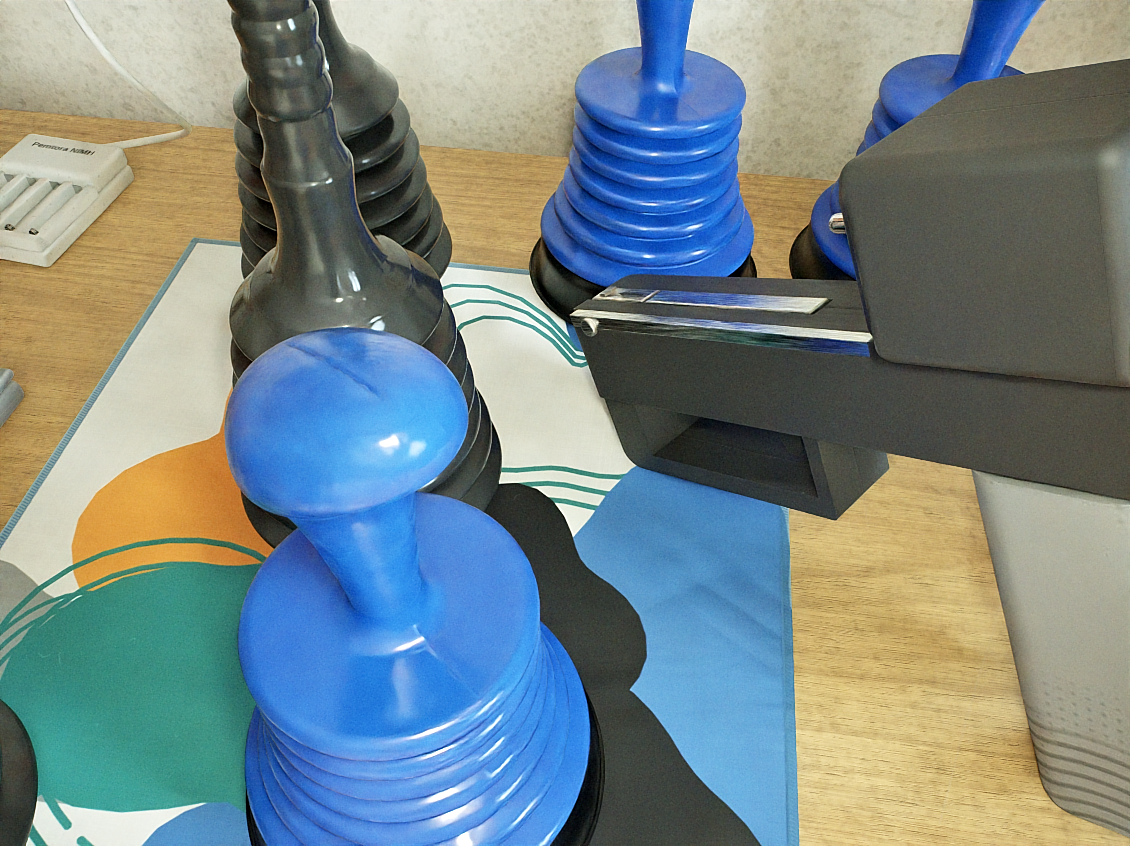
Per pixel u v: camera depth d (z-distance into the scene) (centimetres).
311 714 25.4
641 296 42.2
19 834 33.8
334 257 34.6
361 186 49.0
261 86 29.9
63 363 51.7
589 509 45.2
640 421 44.5
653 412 45.0
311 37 29.3
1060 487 28.7
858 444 33.9
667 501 45.5
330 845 29.8
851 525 44.9
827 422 34.5
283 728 25.4
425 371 20.0
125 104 72.2
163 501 45.2
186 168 64.4
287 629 27.1
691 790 36.2
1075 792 34.1
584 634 40.7
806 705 38.8
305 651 26.7
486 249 58.8
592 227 51.4
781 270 57.7
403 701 25.7
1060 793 34.7
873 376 31.6
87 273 56.8
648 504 45.4
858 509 45.5
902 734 38.0
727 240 51.5
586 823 35.0
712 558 43.4
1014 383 27.7
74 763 36.7
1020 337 25.0
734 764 36.9
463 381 40.3
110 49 68.8
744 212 53.3
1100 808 33.5
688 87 48.0
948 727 38.2
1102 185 21.4
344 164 32.9
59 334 53.2
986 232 24.1
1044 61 60.1
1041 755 34.8
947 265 25.5
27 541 43.6
